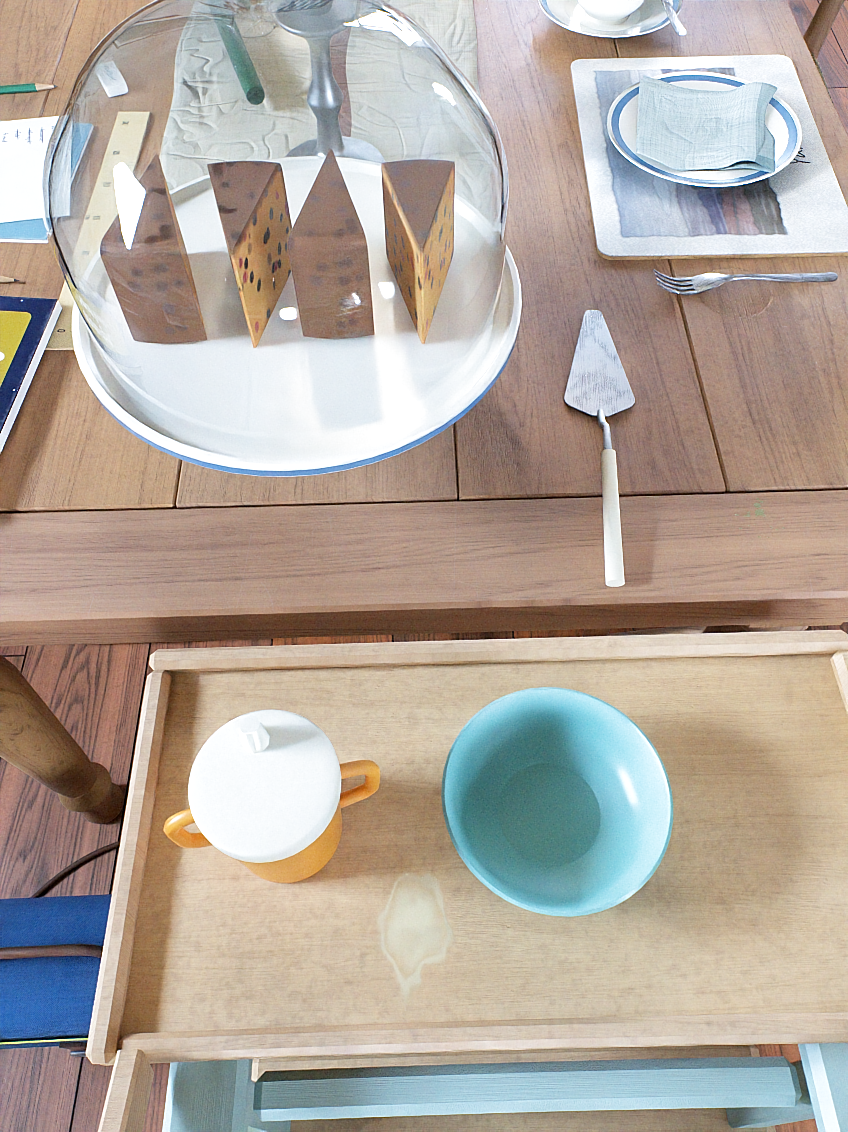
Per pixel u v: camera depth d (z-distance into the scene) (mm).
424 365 531
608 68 865
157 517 593
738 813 491
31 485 608
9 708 905
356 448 497
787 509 592
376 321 551
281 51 894
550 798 490
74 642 583
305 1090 457
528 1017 439
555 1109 456
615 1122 580
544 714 497
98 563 574
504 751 497
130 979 450
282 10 677
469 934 459
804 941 457
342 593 561
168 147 809
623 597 557
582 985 446
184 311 520
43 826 1244
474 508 595
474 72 870
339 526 588
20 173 785
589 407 637
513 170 791
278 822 405
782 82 848
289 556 576
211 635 580
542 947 456
